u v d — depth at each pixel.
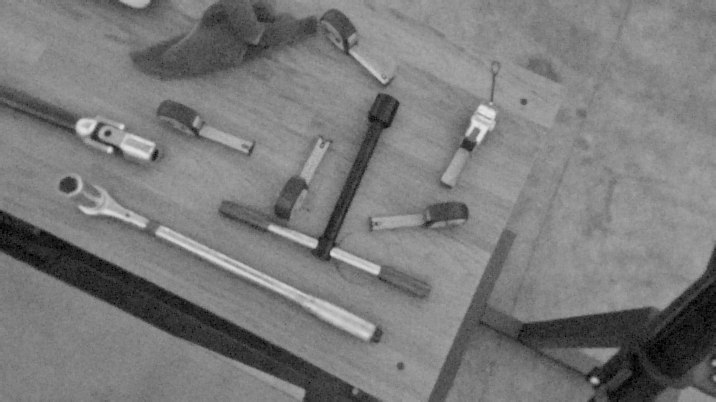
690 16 1.985
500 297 1.758
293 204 0.873
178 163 0.938
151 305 1.473
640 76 1.933
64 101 0.954
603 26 1.969
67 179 0.835
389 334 0.889
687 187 1.854
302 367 1.693
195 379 0.866
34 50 0.971
